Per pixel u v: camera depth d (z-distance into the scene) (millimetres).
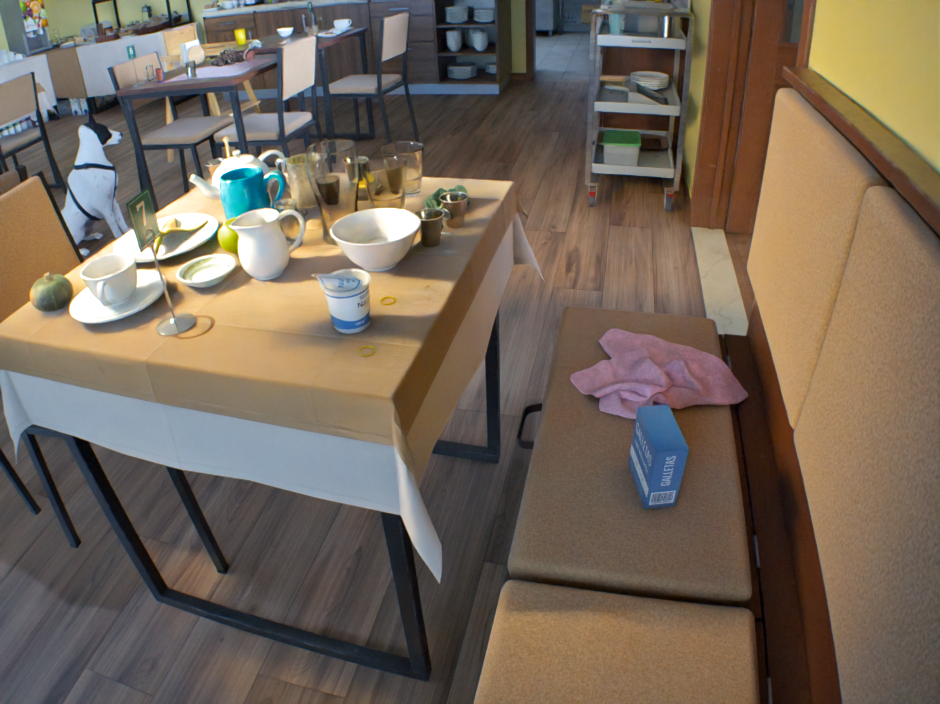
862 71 815
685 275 2473
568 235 2823
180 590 1358
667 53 3252
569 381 1200
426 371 826
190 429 861
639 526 903
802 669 729
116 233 2966
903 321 529
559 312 2284
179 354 815
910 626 431
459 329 987
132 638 1246
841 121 749
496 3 4779
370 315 847
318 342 822
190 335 853
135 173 4085
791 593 830
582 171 3531
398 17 3527
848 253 706
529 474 1013
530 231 2875
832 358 719
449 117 4670
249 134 2910
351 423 753
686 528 892
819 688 677
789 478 964
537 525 918
